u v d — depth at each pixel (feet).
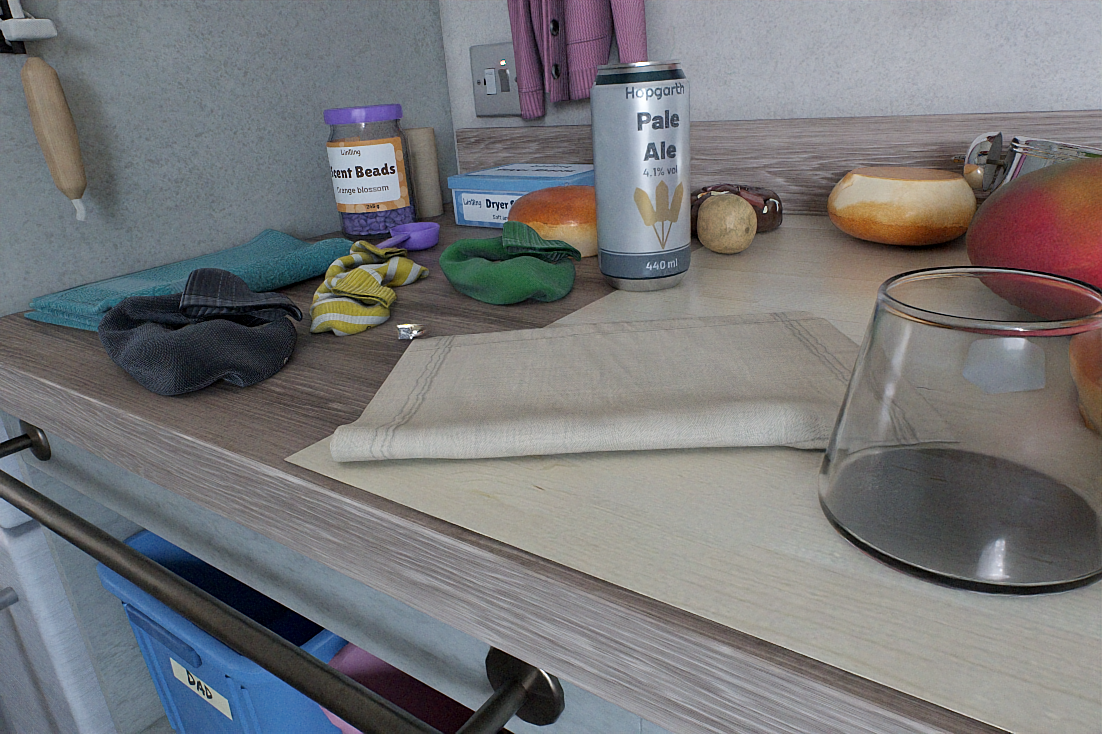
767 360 1.242
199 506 1.406
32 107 1.881
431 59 3.118
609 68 1.578
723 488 0.908
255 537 1.310
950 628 0.664
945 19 2.110
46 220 2.066
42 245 2.068
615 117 1.584
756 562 0.771
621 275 1.707
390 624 1.137
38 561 2.276
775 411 0.984
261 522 1.116
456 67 3.167
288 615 2.433
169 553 2.268
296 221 2.711
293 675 1.001
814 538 0.802
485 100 3.097
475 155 3.180
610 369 1.255
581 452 1.021
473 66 3.075
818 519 0.834
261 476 1.068
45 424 1.546
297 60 2.615
